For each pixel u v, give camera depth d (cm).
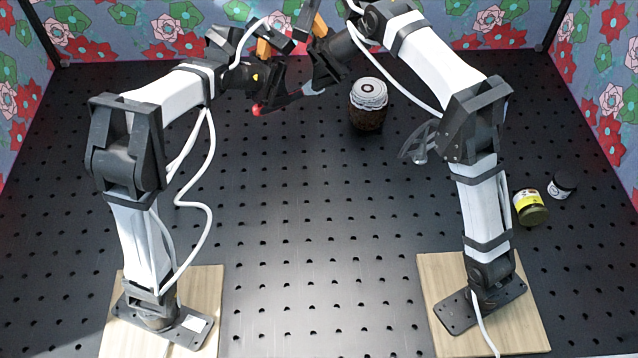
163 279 79.7
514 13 134.9
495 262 82.8
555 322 92.5
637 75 106.4
